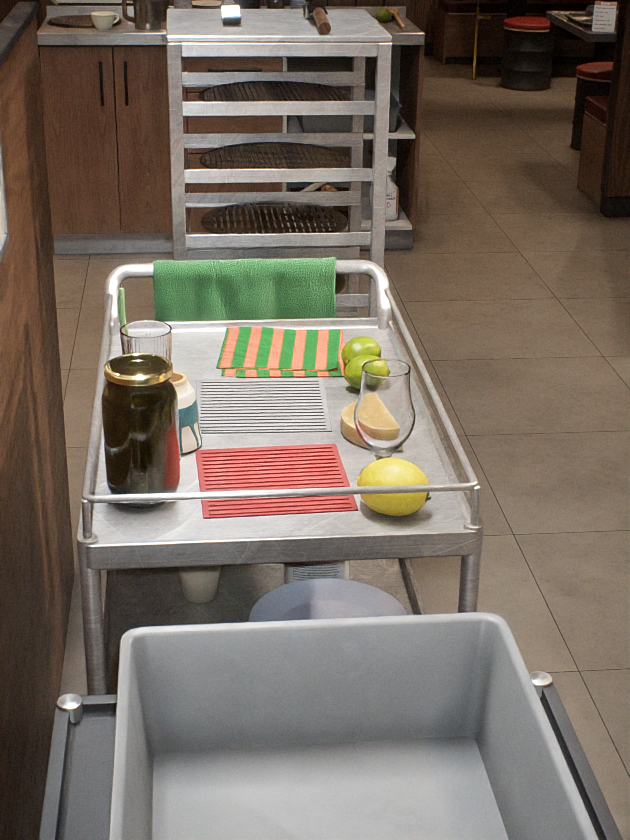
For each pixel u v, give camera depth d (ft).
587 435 13.021
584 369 14.590
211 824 3.853
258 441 6.252
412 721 4.207
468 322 15.899
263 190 17.844
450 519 5.584
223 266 7.644
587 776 4.018
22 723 7.062
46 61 16.875
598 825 3.848
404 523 5.546
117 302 6.931
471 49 32.479
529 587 10.420
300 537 5.324
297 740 4.179
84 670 9.319
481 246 18.744
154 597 7.014
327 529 5.489
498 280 17.369
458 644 4.139
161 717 4.110
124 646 3.946
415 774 4.069
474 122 26.433
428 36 33.629
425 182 22.001
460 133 25.485
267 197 9.224
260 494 5.257
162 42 16.862
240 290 7.698
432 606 10.147
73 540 10.983
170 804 3.929
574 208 20.665
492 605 10.173
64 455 9.920
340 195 9.272
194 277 7.637
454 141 24.842
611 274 17.674
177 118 7.860
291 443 6.237
